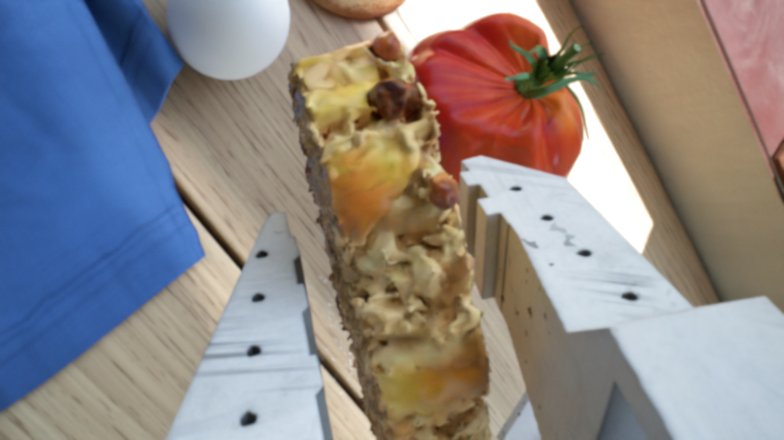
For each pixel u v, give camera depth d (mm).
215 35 189
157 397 223
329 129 73
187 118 230
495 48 234
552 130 218
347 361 265
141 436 219
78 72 194
